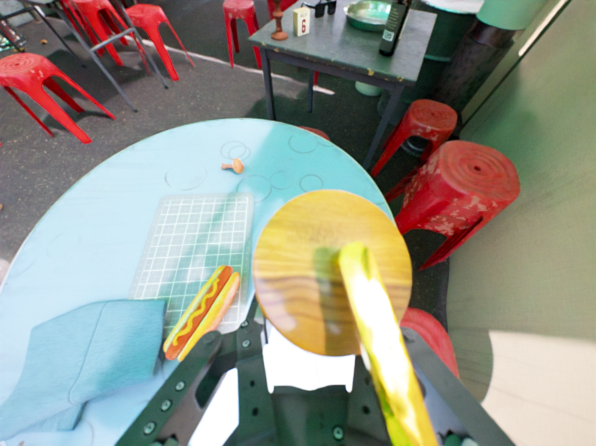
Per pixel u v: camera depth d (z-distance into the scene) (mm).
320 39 882
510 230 825
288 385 81
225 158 530
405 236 1253
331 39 885
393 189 1130
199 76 2039
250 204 460
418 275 1139
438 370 83
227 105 1827
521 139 993
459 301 962
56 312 347
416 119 1098
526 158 908
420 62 811
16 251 1132
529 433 540
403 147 1613
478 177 668
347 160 540
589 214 588
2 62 1244
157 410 72
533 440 526
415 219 807
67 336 314
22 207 1266
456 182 651
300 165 526
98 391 272
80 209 444
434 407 78
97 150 1515
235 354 99
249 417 66
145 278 376
